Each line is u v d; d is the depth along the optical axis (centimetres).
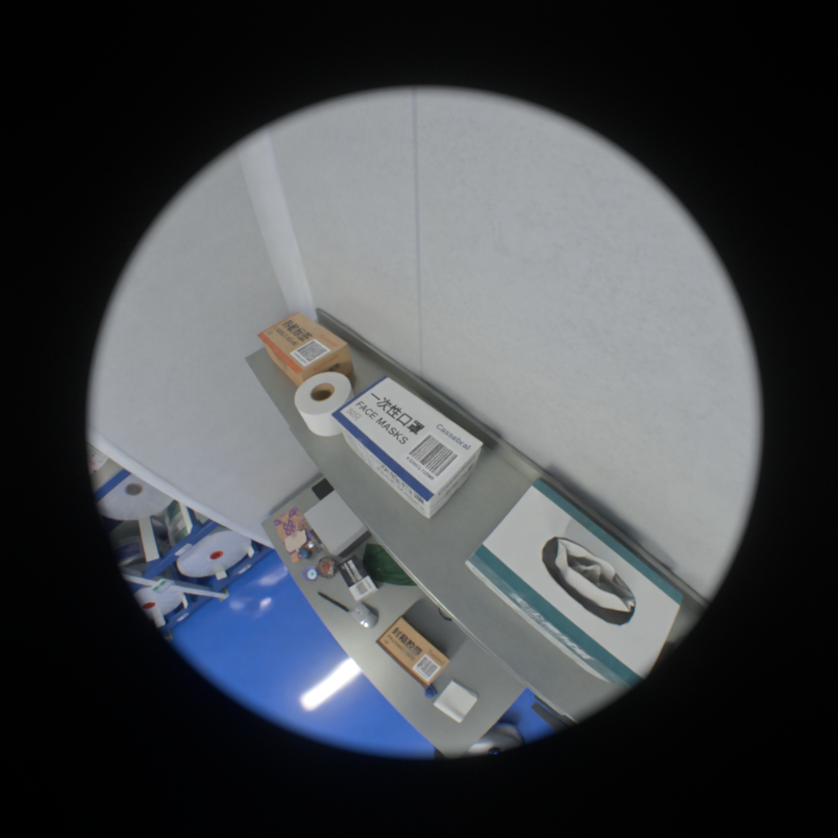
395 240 32.9
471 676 72.1
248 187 42.4
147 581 93.2
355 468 42.2
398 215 29.6
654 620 20.0
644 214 13.0
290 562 96.1
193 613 139.2
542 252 20.7
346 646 78.2
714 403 16.0
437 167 21.7
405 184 25.6
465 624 28.7
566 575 23.9
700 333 14.5
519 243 21.7
